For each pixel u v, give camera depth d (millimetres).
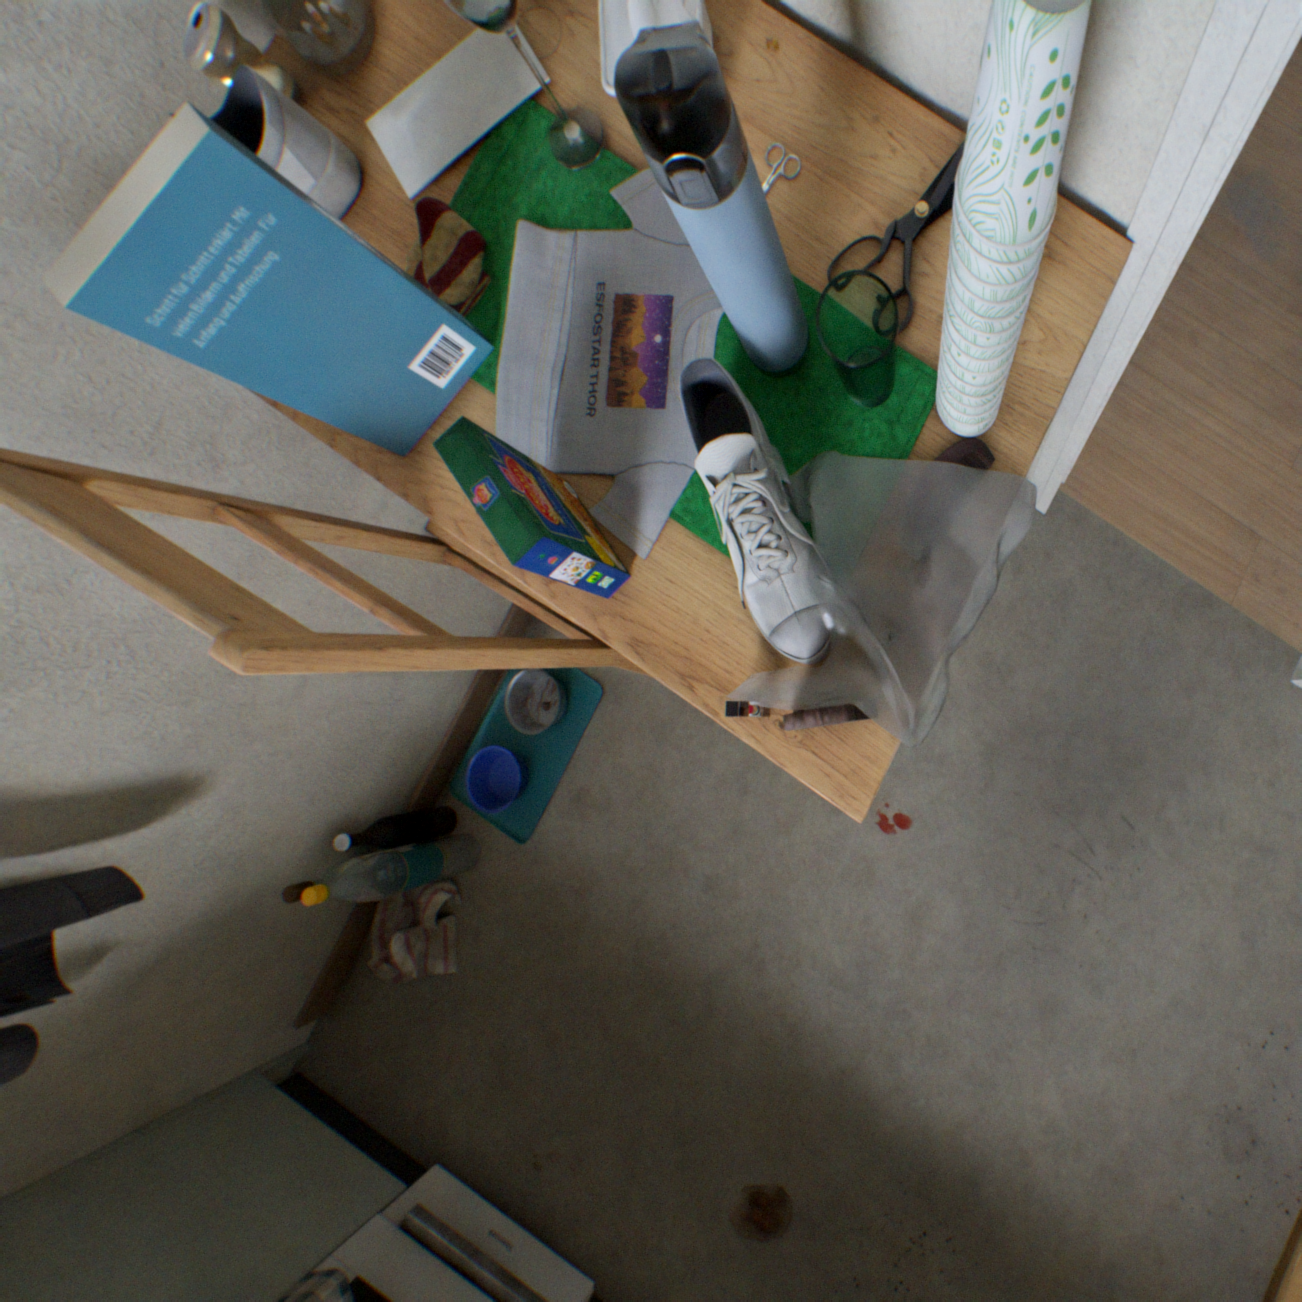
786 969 1282
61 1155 910
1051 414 588
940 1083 1268
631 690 1320
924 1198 1253
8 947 721
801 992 1279
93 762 742
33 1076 830
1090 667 1325
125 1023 913
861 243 599
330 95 608
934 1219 1250
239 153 375
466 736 1301
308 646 485
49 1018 817
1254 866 1297
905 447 581
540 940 1286
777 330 514
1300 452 1356
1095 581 1337
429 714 1197
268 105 519
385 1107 1263
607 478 583
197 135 360
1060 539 1343
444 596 1110
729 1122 1262
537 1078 1267
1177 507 1348
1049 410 588
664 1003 1278
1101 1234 1249
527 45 605
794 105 608
